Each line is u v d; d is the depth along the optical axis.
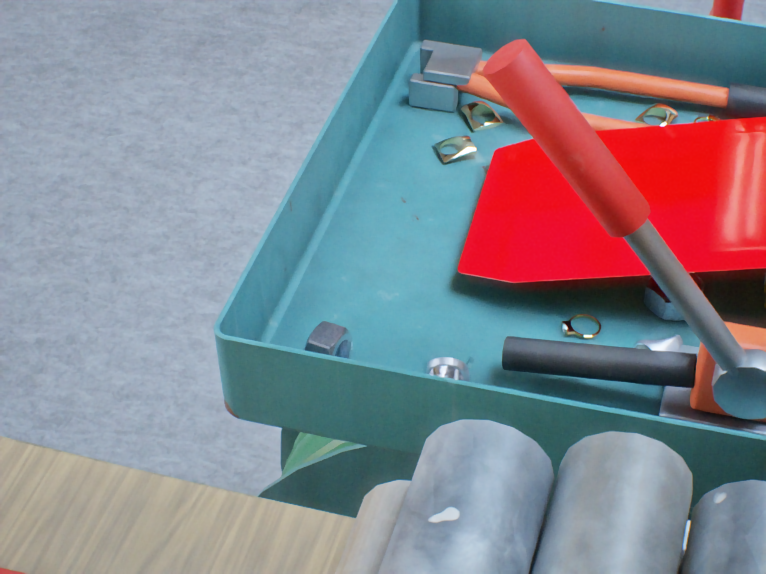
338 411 0.722
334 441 0.997
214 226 2.150
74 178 2.255
